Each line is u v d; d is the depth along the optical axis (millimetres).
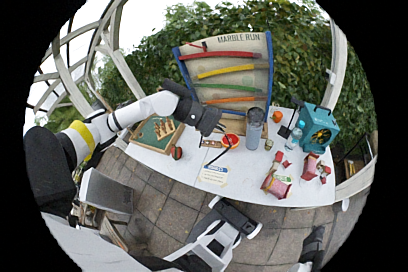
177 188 1281
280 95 704
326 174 256
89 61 693
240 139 619
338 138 494
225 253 213
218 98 629
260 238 605
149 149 800
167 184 1356
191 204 1098
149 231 925
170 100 256
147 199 1265
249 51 327
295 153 432
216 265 171
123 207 1026
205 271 115
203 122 360
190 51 423
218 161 575
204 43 366
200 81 571
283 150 475
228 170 523
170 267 69
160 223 995
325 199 185
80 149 114
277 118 565
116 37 464
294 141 382
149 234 893
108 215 1137
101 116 222
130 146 942
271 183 340
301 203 266
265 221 716
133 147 911
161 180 1423
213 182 506
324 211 355
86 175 761
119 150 2329
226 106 657
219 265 165
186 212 1044
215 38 329
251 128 416
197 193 1172
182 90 292
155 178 1472
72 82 312
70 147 81
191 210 1048
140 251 687
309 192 273
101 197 759
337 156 583
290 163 386
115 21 268
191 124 341
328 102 311
